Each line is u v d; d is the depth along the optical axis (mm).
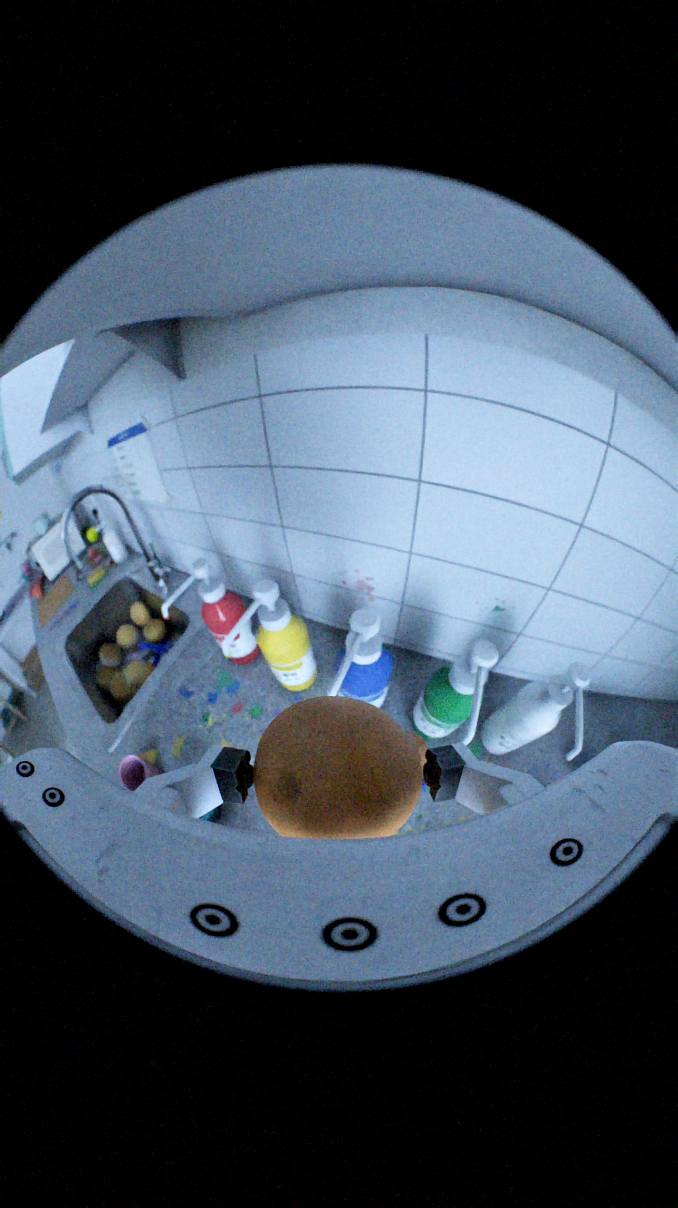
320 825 52
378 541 342
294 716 81
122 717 343
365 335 177
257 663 462
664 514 119
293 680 387
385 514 311
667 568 142
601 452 143
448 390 188
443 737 336
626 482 140
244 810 260
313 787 60
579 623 271
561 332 93
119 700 490
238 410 284
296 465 313
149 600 688
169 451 383
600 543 197
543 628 309
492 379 162
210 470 376
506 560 277
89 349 124
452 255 57
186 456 376
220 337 218
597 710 296
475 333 142
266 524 408
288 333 201
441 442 227
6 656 747
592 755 235
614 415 110
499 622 341
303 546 406
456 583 332
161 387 298
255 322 196
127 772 235
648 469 112
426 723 303
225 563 542
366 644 280
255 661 465
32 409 227
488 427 195
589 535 201
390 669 306
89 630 569
